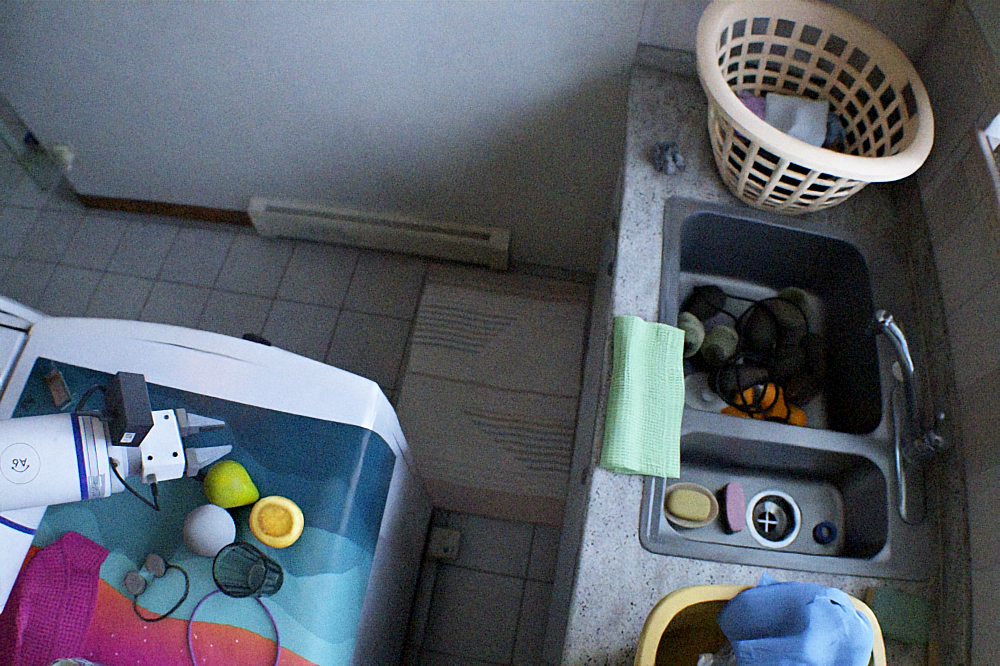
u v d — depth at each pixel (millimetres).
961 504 861
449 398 1984
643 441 968
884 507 928
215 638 788
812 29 1177
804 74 1201
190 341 994
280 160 1926
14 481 543
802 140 1123
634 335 1028
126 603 803
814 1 1089
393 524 1244
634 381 994
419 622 1688
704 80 973
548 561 1768
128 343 993
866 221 1180
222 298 2151
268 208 2130
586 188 1812
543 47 1390
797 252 1217
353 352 2059
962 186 988
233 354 984
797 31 1138
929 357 1029
